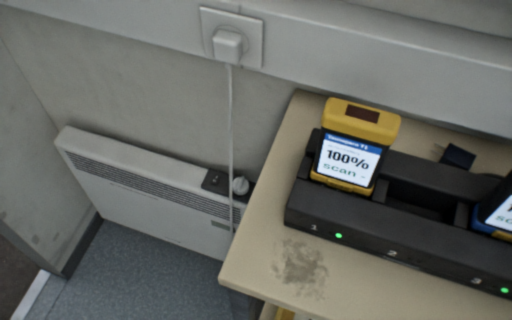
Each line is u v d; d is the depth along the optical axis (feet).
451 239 1.719
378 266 1.867
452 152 2.038
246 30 1.924
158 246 4.997
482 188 1.782
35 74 3.267
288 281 1.845
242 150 3.085
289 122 2.253
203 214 3.489
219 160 3.312
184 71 2.616
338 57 1.889
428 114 1.966
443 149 2.087
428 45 1.712
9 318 4.638
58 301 4.714
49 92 3.411
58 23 2.680
